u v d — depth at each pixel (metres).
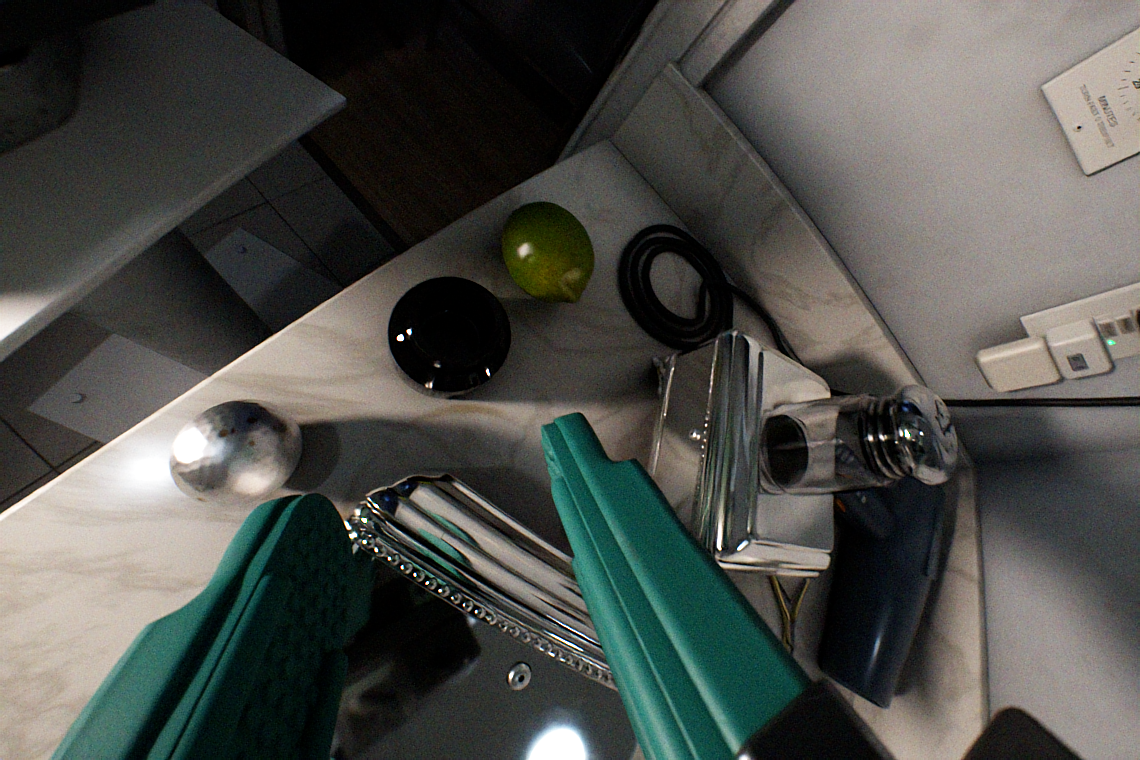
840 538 0.342
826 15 0.225
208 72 0.230
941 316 0.309
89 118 0.181
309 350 0.165
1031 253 0.242
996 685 0.235
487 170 1.256
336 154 0.968
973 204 0.246
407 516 0.091
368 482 0.161
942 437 0.122
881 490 0.330
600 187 0.324
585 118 0.365
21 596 0.087
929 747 0.222
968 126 0.220
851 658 0.246
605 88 0.332
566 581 0.112
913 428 0.123
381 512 0.090
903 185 0.265
